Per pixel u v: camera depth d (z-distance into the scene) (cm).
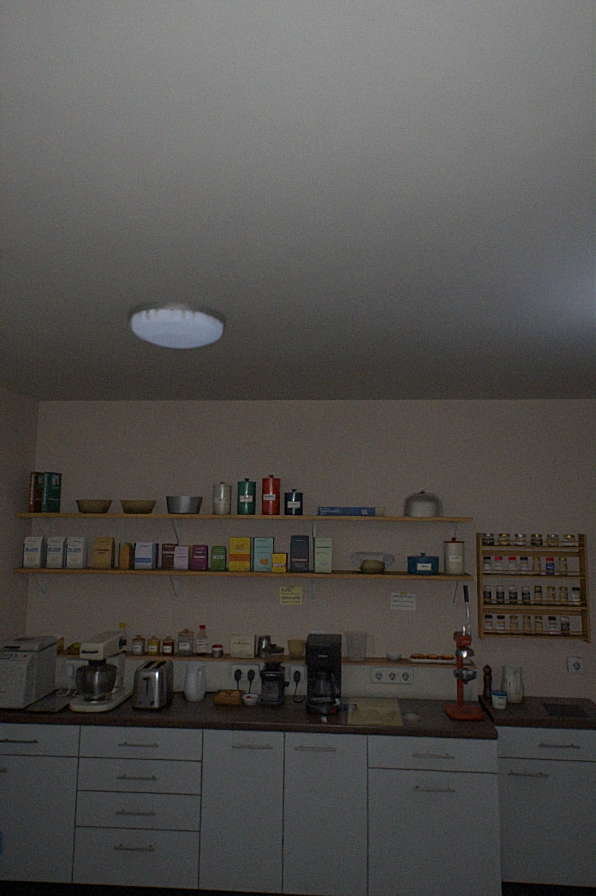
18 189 132.9
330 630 359.1
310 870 291.3
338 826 292.5
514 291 189.6
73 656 353.2
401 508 363.5
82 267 174.5
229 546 368.3
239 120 108.6
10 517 354.2
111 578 371.3
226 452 374.3
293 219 144.6
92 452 380.2
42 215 144.3
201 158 120.3
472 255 163.7
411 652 354.7
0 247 162.1
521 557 351.2
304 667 342.1
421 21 86.7
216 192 132.9
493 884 285.3
